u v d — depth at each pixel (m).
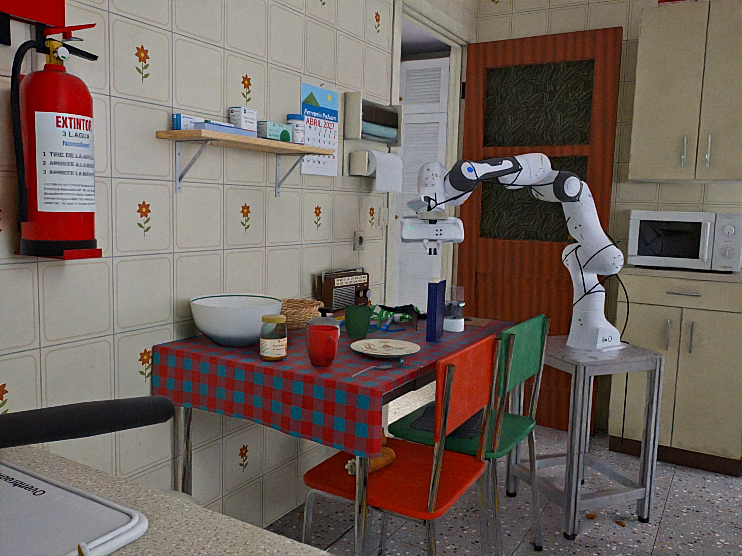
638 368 2.276
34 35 1.405
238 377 1.596
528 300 3.386
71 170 1.324
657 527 2.356
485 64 3.405
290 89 2.189
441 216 1.985
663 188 3.153
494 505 1.856
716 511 2.496
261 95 2.063
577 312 2.378
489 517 2.393
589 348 2.348
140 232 1.695
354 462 1.655
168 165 1.758
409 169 5.196
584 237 2.302
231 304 1.914
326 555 0.463
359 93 2.439
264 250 2.140
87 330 1.580
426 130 5.102
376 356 1.675
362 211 2.665
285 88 2.165
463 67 3.516
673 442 2.882
